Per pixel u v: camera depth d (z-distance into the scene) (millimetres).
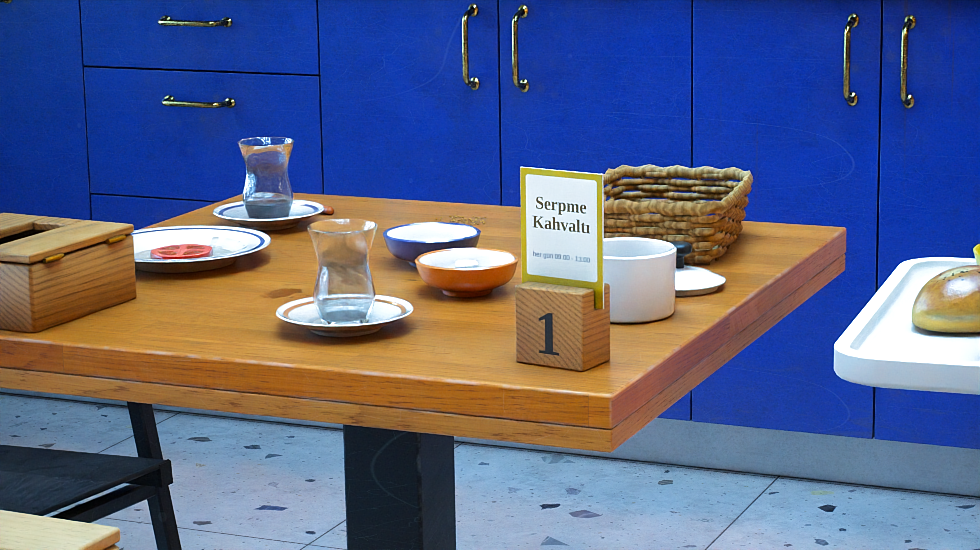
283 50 4096
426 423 1742
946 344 1780
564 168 3926
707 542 3617
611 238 1957
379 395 1753
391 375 1746
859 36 3675
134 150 4264
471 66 3957
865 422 3804
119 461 2533
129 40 4220
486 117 3965
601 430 1686
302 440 4215
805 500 3819
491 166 3980
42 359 1872
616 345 1822
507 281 1999
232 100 4155
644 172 2290
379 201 2464
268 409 1796
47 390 1877
